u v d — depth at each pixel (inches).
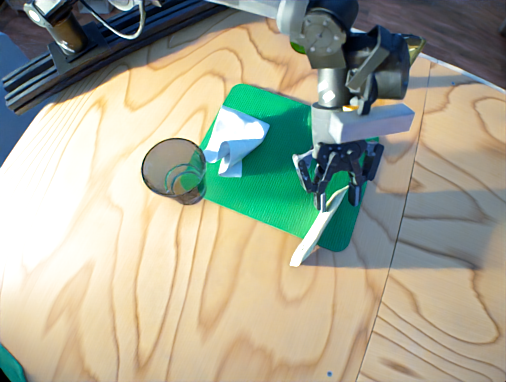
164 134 21.28
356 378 15.75
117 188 19.68
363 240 18.67
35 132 21.28
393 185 20.11
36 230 18.45
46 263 17.67
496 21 85.90
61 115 21.86
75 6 82.98
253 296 17.33
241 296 17.31
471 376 15.44
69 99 22.43
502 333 16.35
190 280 17.59
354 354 16.17
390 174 20.41
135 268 17.77
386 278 17.92
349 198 17.57
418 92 23.22
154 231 18.65
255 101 22.30
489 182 20.35
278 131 21.36
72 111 21.99
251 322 16.79
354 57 11.37
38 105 45.65
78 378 15.23
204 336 16.45
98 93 22.64
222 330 16.59
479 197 19.89
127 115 21.86
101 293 17.15
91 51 22.01
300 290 17.49
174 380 15.50
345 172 20.24
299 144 20.99
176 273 17.73
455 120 22.31
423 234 18.85
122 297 17.11
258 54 24.28
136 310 16.86
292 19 10.62
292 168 20.28
